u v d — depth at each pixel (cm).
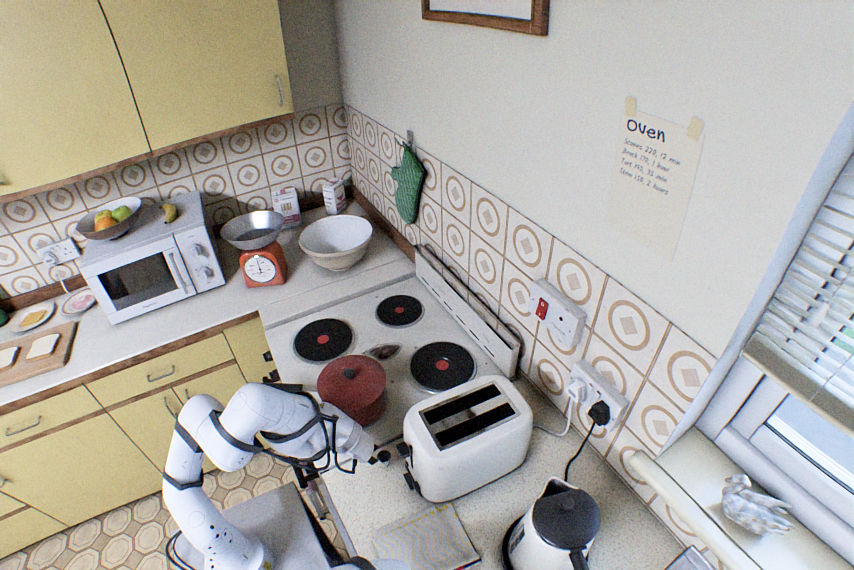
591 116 66.8
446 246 132.7
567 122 72.3
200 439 65.5
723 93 45.1
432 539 81.1
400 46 115.1
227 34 111.9
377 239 172.0
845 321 44.5
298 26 147.2
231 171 166.2
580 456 96.1
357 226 162.1
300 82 160.9
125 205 130.8
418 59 109.2
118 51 99.6
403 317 135.3
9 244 131.1
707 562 69.6
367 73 142.5
